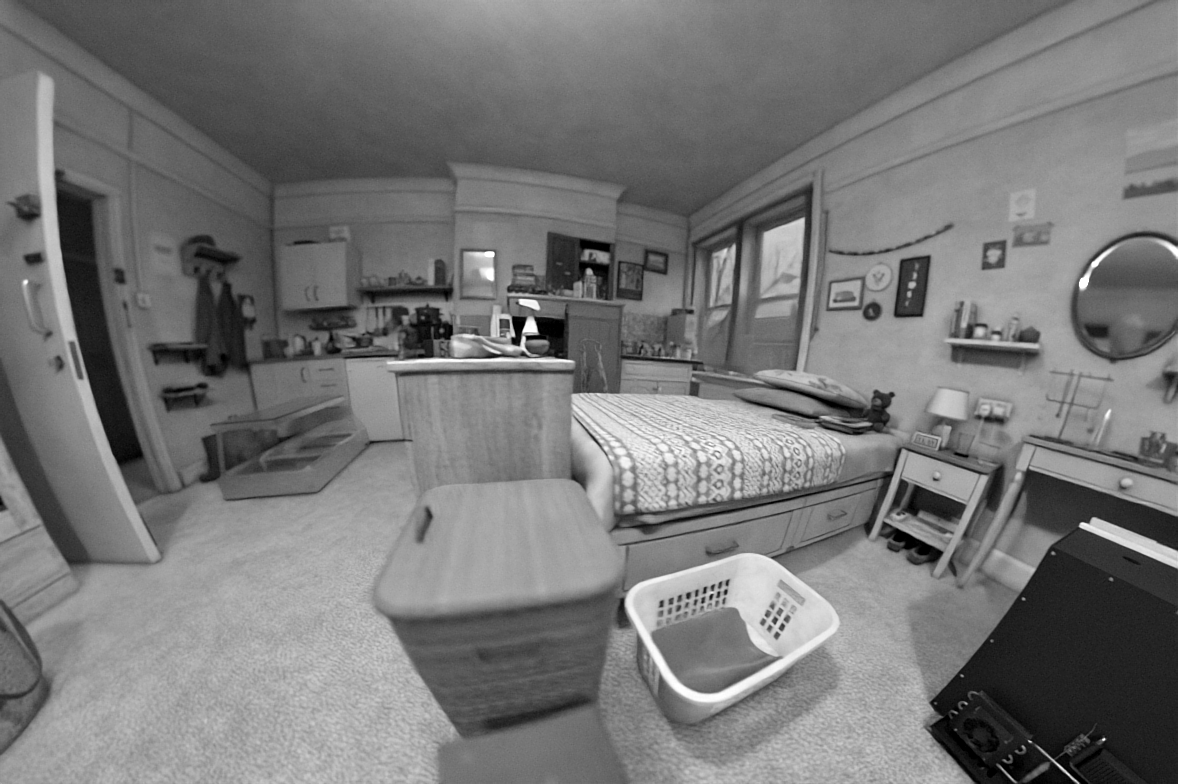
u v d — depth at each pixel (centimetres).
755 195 218.5
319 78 93.7
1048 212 56.6
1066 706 23.0
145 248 88.5
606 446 79.4
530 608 32.3
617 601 97.7
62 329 37.4
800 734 51.1
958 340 96.8
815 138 144.1
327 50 79.2
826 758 44.7
